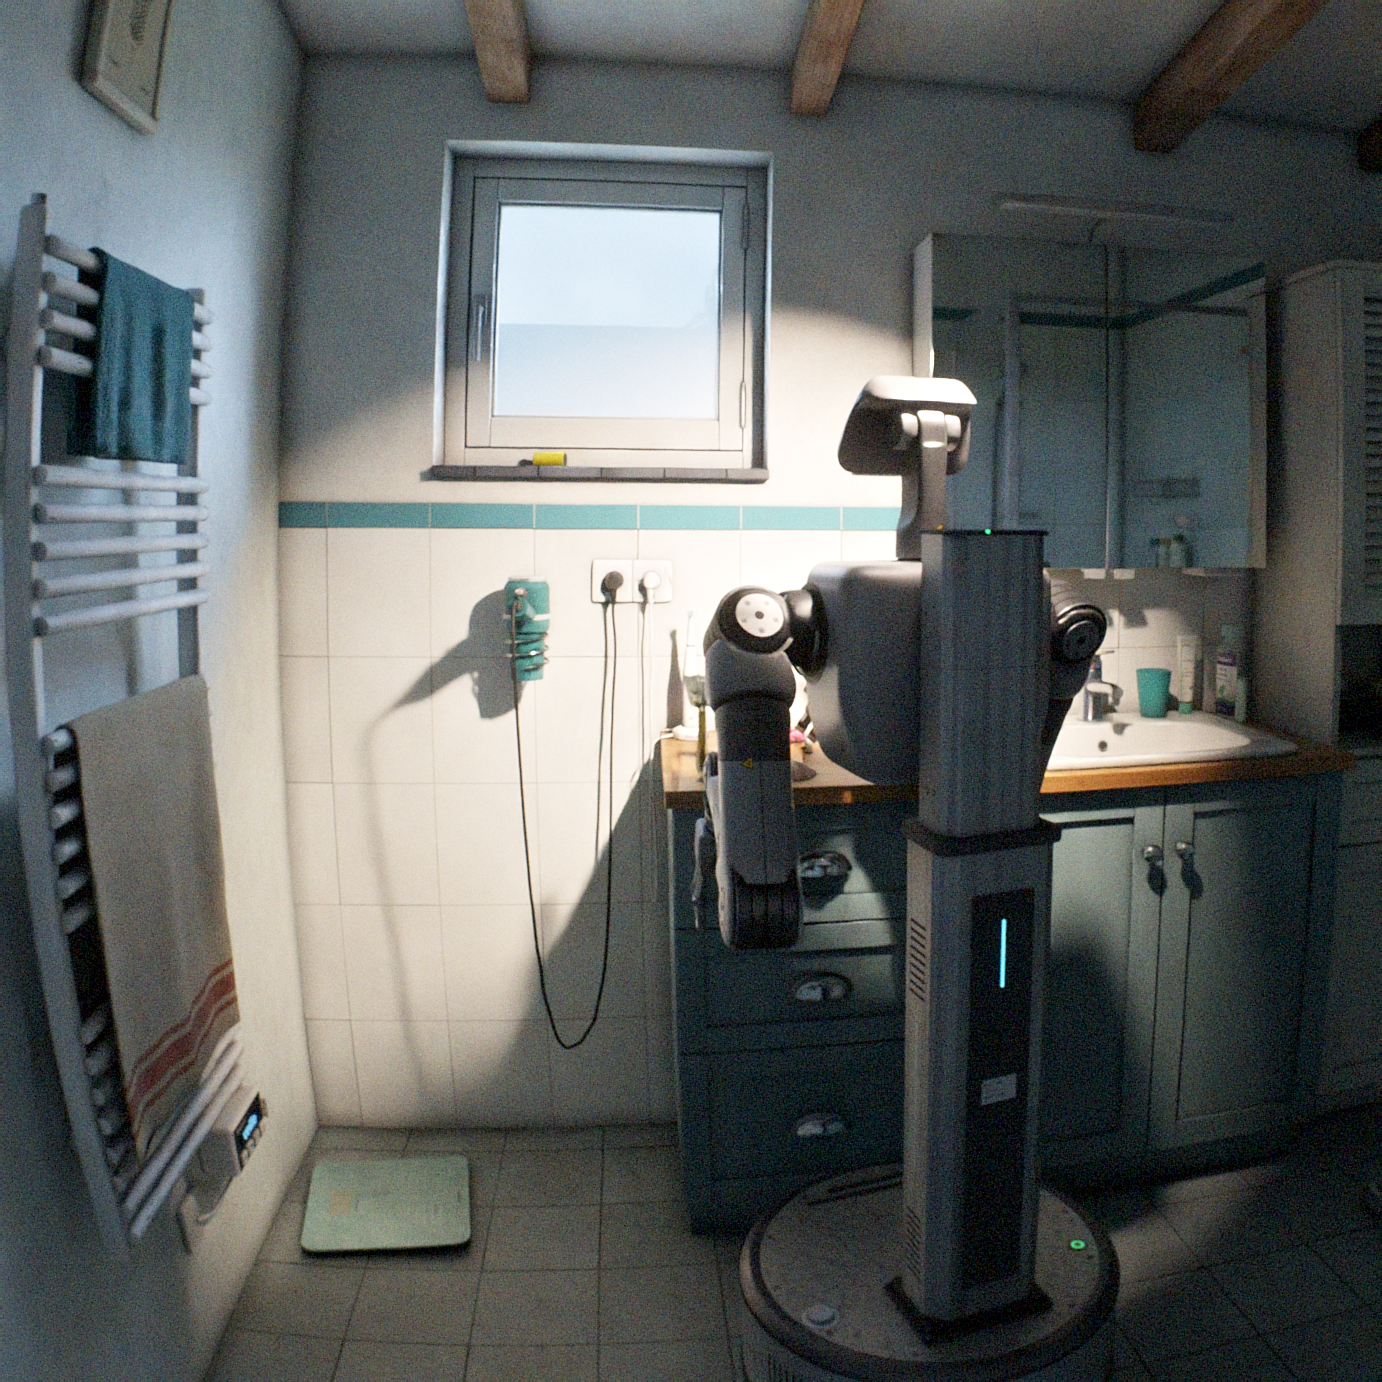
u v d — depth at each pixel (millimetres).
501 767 2095
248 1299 1421
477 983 2084
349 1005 2031
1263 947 1932
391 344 2055
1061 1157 1849
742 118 2188
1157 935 1879
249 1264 1501
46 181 1081
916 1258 1243
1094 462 2176
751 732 1246
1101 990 1867
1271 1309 1526
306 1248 1567
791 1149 1758
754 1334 1269
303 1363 1296
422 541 2063
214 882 1378
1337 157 2467
